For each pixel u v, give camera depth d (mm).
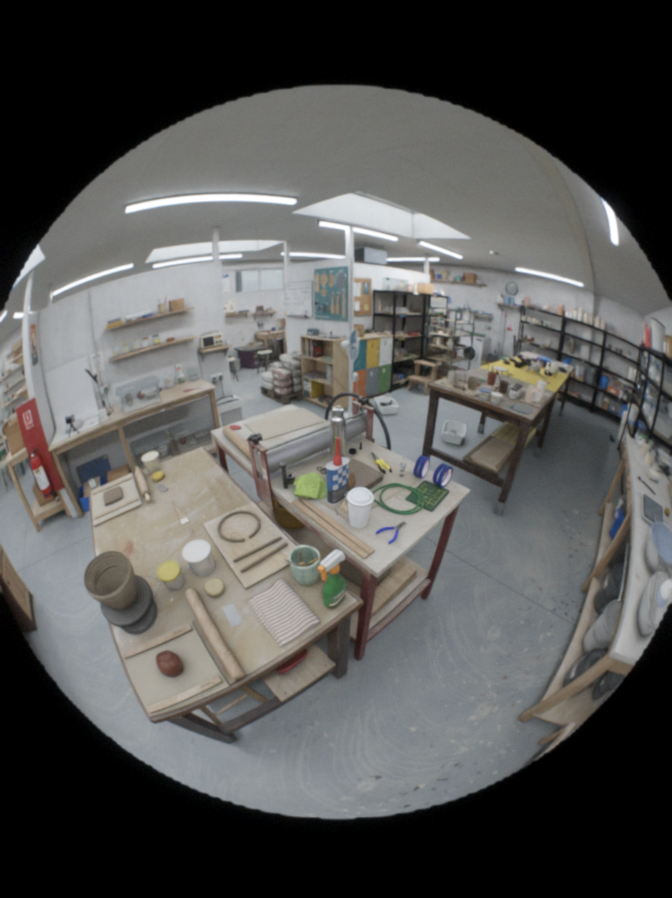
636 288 1706
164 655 590
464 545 2071
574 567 1709
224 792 462
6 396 2870
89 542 1922
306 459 1491
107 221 1202
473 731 873
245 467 1512
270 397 4799
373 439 1690
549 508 2348
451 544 2090
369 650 1410
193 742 788
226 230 2839
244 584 926
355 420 1615
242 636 764
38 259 841
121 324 2194
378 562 938
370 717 1051
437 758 767
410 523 1096
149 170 742
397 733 952
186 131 457
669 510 855
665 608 286
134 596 698
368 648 1421
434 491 1257
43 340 1682
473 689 1113
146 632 710
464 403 2291
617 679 462
